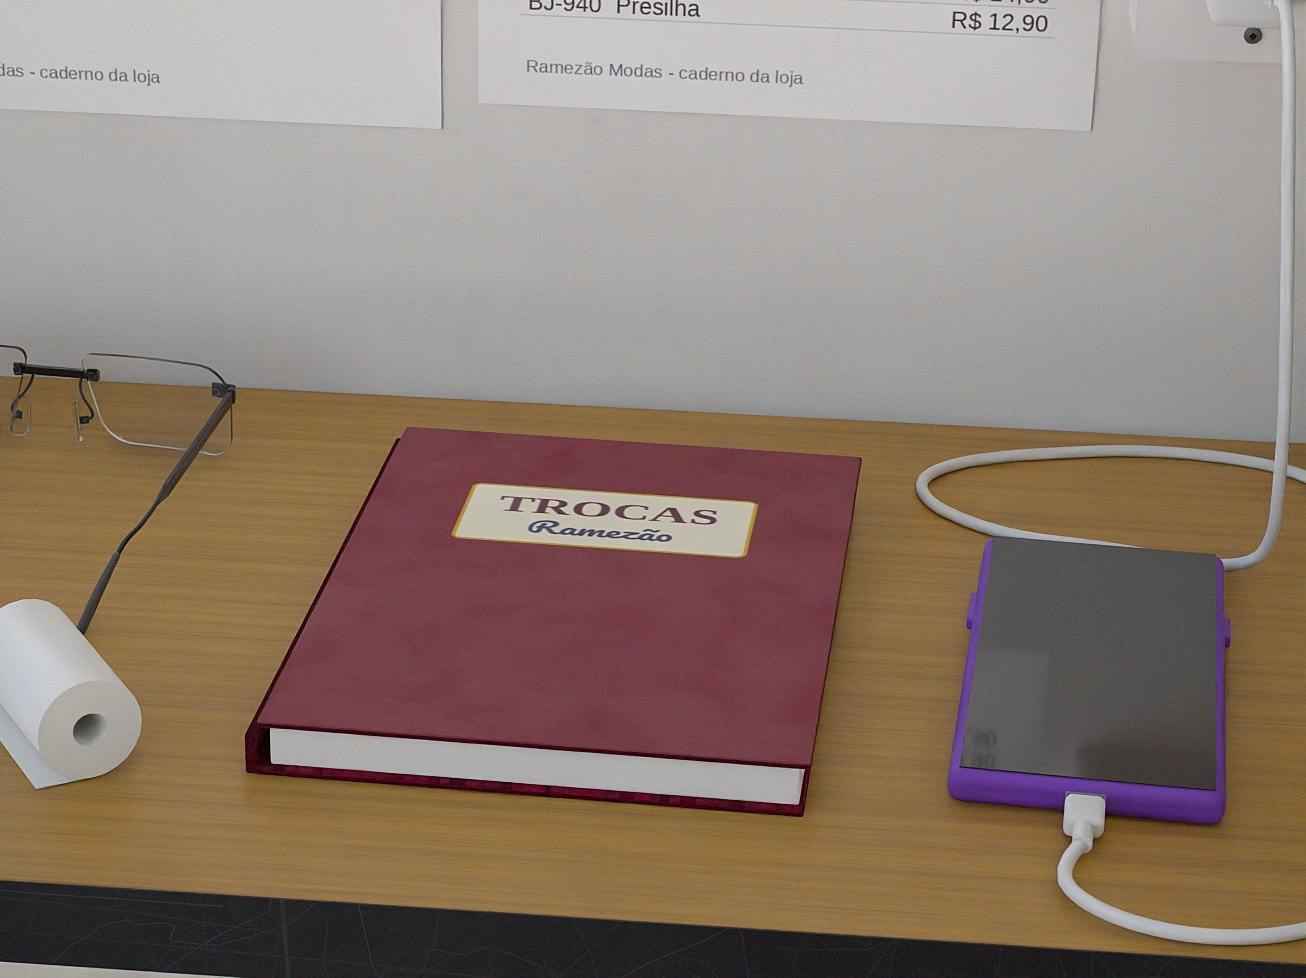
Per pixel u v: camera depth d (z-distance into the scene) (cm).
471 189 112.3
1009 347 112.8
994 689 92.8
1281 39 93.8
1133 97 108.8
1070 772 88.3
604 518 101.8
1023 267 111.6
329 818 87.4
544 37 109.7
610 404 115.0
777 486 104.4
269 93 111.4
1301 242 110.3
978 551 104.1
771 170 111.0
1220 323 111.8
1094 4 107.6
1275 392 112.6
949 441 112.5
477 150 111.7
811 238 111.9
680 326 113.6
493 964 83.7
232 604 99.4
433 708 89.7
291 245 113.7
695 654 93.2
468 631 94.2
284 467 109.2
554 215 112.4
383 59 110.6
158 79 111.6
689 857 85.8
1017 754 89.2
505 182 112.0
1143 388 113.0
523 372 114.8
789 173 111.0
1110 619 97.2
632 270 112.9
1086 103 109.0
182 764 90.0
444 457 106.0
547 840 86.5
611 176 111.6
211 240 113.9
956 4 108.0
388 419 113.3
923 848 86.5
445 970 83.9
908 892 84.4
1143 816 88.0
